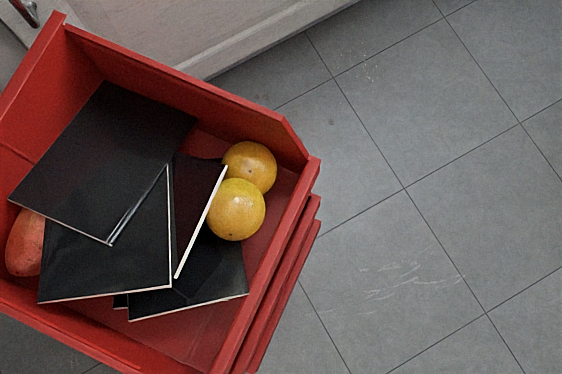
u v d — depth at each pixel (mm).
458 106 1220
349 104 1221
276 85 1233
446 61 1246
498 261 1136
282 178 782
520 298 1118
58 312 661
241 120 665
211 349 723
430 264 1134
